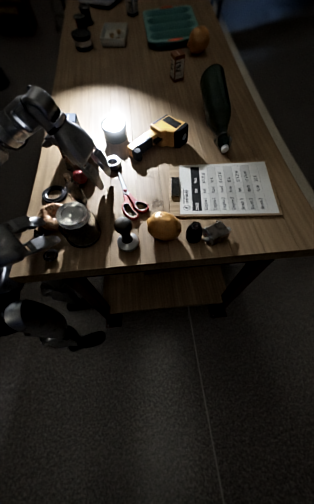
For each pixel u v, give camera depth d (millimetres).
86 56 1078
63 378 1183
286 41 2937
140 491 984
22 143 564
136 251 552
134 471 1010
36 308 705
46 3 3796
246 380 1148
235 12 3427
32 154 2121
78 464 1030
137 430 1069
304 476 997
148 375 1169
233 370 1169
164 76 981
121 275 1218
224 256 535
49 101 492
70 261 545
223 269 1456
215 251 543
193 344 1233
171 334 1262
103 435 1068
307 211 593
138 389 1142
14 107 507
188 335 1257
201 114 838
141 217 608
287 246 543
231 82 928
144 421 1083
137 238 557
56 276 548
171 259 536
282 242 549
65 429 1087
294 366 1175
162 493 979
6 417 1125
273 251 537
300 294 1358
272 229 569
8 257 445
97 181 621
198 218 598
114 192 660
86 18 1205
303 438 1049
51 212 599
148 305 1126
